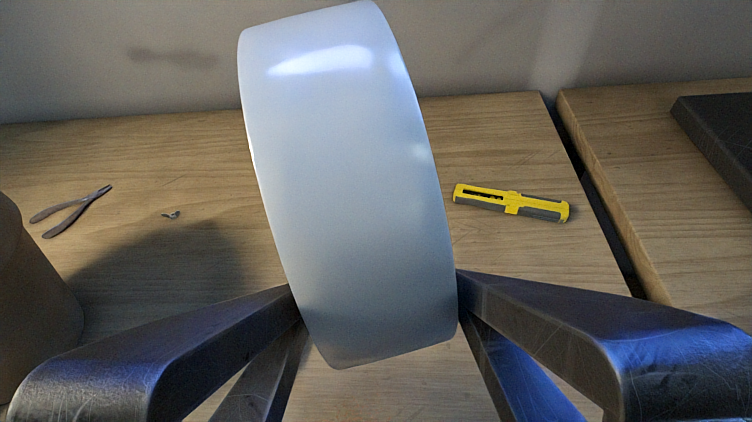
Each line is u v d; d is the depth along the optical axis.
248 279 0.515
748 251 0.471
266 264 0.529
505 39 0.667
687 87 0.698
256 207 0.603
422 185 0.083
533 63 0.700
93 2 0.642
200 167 0.682
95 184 0.678
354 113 0.083
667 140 0.613
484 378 0.095
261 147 0.082
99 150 0.746
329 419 0.393
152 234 0.586
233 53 0.705
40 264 0.412
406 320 0.096
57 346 0.437
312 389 0.414
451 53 0.690
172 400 0.051
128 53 0.712
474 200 0.551
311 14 0.104
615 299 0.066
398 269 0.087
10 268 0.363
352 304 0.090
